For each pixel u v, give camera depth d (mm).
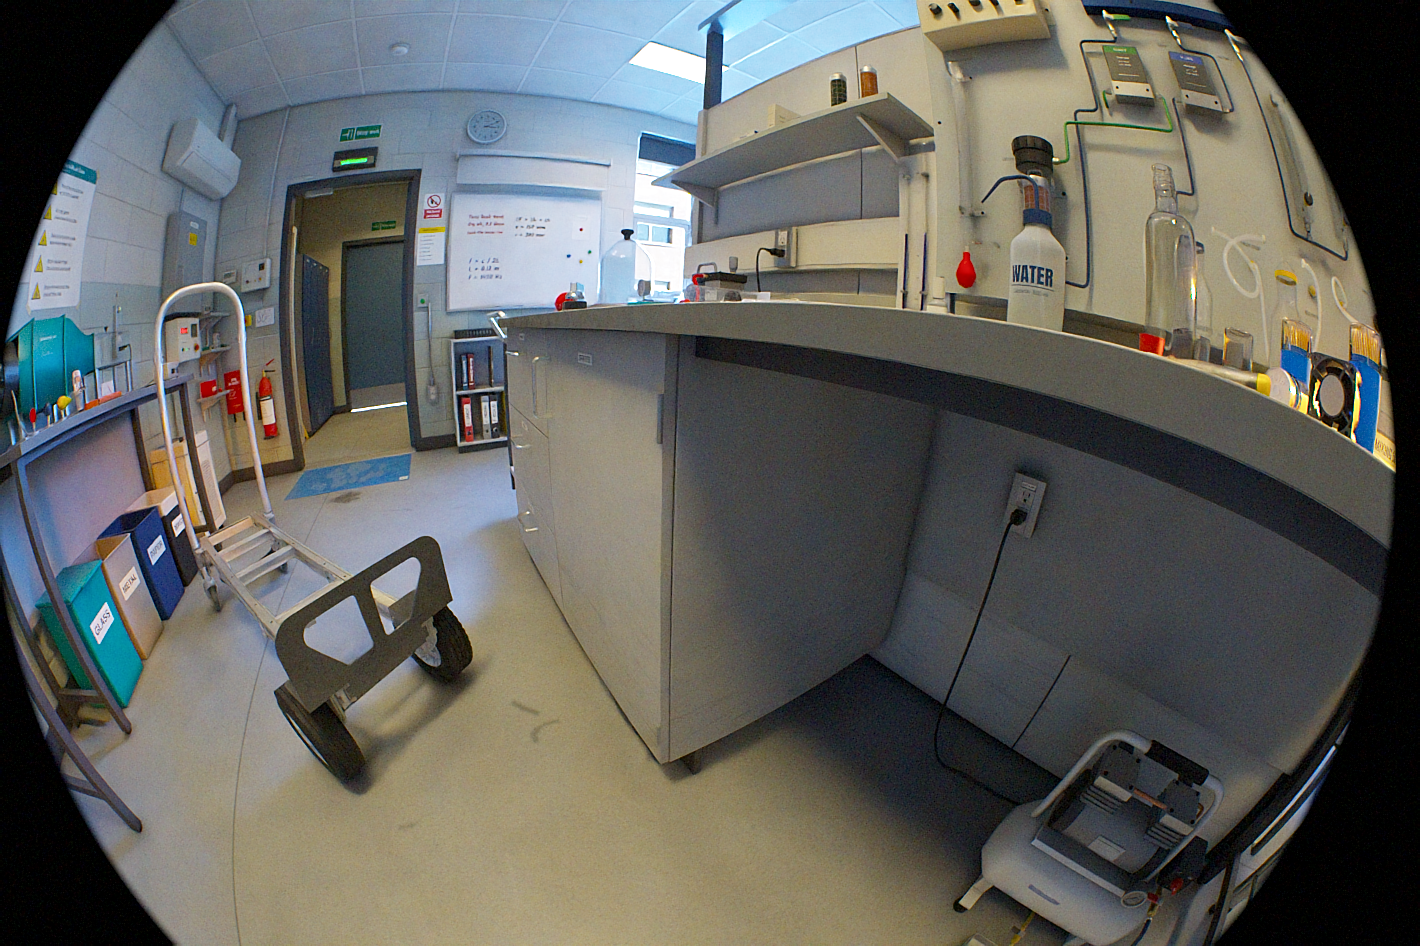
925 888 490
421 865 488
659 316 431
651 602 631
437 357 2773
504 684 1019
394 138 1992
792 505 693
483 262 2717
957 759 787
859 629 984
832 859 597
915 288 810
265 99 1099
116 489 658
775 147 970
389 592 1311
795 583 765
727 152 1039
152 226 662
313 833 441
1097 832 278
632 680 773
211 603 945
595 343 672
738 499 624
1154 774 406
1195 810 161
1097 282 420
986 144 496
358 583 647
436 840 554
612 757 846
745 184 1299
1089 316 568
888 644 1112
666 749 732
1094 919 190
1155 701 457
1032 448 702
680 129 3121
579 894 518
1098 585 589
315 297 3182
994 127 469
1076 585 632
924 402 282
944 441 879
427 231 2420
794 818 701
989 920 372
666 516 567
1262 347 193
